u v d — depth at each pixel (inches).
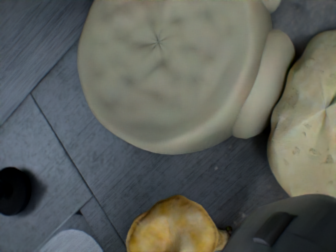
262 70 17.32
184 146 18.07
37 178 22.34
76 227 21.27
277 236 5.07
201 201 19.15
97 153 21.23
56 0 19.96
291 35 18.47
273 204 6.65
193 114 17.70
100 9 19.77
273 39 17.56
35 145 22.59
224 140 18.57
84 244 24.00
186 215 15.63
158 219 16.07
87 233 21.02
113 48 19.30
